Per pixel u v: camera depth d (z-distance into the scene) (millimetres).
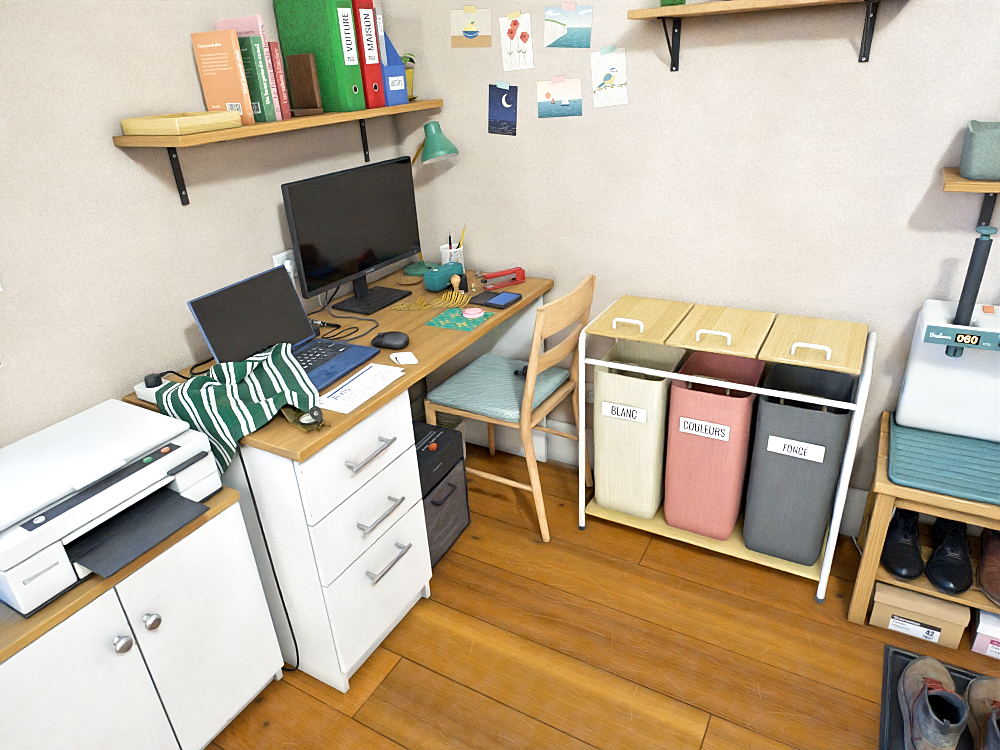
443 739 1534
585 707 1587
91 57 1427
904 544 1743
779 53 1663
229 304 1614
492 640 1786
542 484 2423
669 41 1710
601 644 1753
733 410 1765
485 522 2244
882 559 1750
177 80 1603
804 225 1795
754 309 1956
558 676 1671
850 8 1555
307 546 1462
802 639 1729
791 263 1851
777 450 1739
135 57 1507
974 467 1586
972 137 1398
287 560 1533
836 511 1705
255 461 1427
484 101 2119
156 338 1672
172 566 1340
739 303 1971
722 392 2048
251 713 1626
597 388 1960
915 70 1541
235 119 1506
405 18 2140
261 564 1605
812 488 1738
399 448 1652
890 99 1587
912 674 1534
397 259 2192
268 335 1698
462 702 1619
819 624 1770
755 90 1723
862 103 1618
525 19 1946
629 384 1895
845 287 1806
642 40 1810
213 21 1658
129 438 1352
